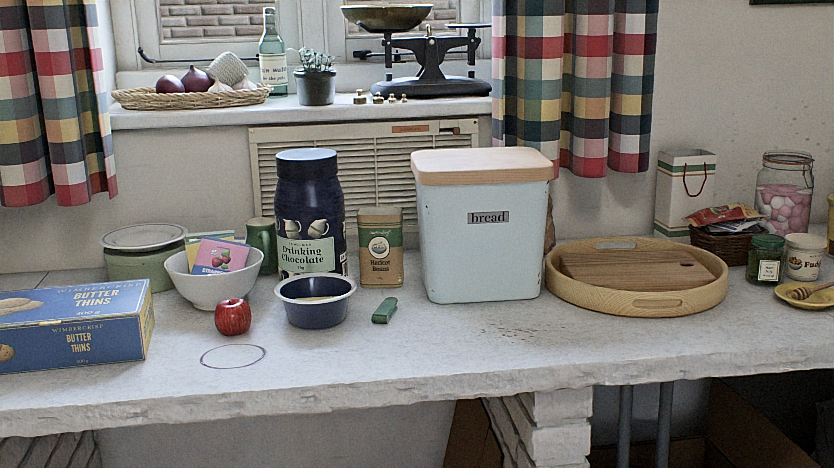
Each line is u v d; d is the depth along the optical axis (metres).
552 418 1.343
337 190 1.542
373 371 1.275
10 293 1.396
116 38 1.871
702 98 1.854
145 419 1.217
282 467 1.968
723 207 1.723
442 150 1.606
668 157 1.800
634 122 1.720
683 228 1.828
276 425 1.935
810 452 2.167
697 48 1.820
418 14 1.741
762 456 1.722
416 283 1.642
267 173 1.754
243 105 1.750
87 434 1.798
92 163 1.653
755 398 2.096
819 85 1.884
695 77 1.838
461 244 1.493
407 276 1.682
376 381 1.248
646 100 1.712
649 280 1.518
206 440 1.921
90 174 1.647
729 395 1.842
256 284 1.653
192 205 1.765
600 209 1.896
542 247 1.522
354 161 1.766
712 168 1.801
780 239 1.578
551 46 1.622
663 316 1.446
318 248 1.531
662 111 1.850
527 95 1.659
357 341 1.382
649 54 1.683
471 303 1.534
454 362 1.299
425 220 1.488
